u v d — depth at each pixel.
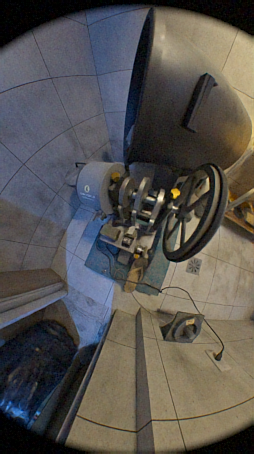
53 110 0.195
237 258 0.657
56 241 0.669
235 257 0.662
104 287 0.618
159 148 0.258
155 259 0.552
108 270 0.532
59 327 0.415
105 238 0.400
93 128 0.497
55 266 0.652
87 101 0.293
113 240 0.397
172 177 0.517
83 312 0.543
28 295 0.283
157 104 0.115
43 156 0.314
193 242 0.157
